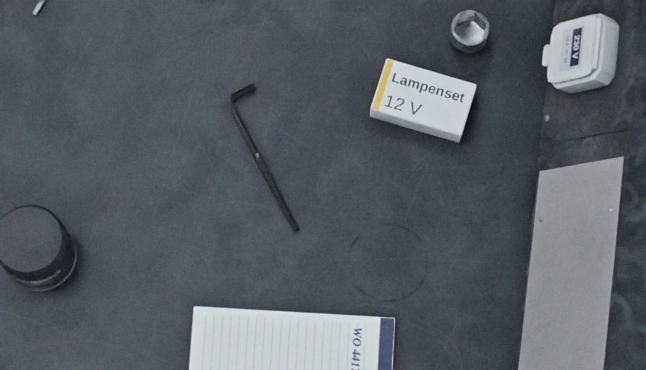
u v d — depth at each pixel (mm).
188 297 1879
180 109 1929
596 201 1826
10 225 1811
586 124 1869
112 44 1948
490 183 1909
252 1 1960
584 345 1787
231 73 1939
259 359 1854
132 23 1953
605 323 1772
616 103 1841
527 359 1847
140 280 1883
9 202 1904
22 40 1949
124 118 1927
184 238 1894
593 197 1831
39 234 1808
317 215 1901
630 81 1833
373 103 1899
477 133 1923
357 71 1940
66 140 1921
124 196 1906
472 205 1903
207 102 1931
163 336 1869
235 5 1958
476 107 1930
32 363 1862
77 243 1893
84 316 1874
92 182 1909
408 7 1958
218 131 1923
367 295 1879
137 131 1923
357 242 1893
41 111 1929
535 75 1939
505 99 1932
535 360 1837
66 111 1929
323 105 1930
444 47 1947
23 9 1958
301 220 1899
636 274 1778
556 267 1848
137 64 1942
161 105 1930
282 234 1895
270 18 1955
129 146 1919
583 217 1835
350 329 1862
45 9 1958
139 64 1942
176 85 1936
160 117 1927
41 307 1876
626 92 1833
